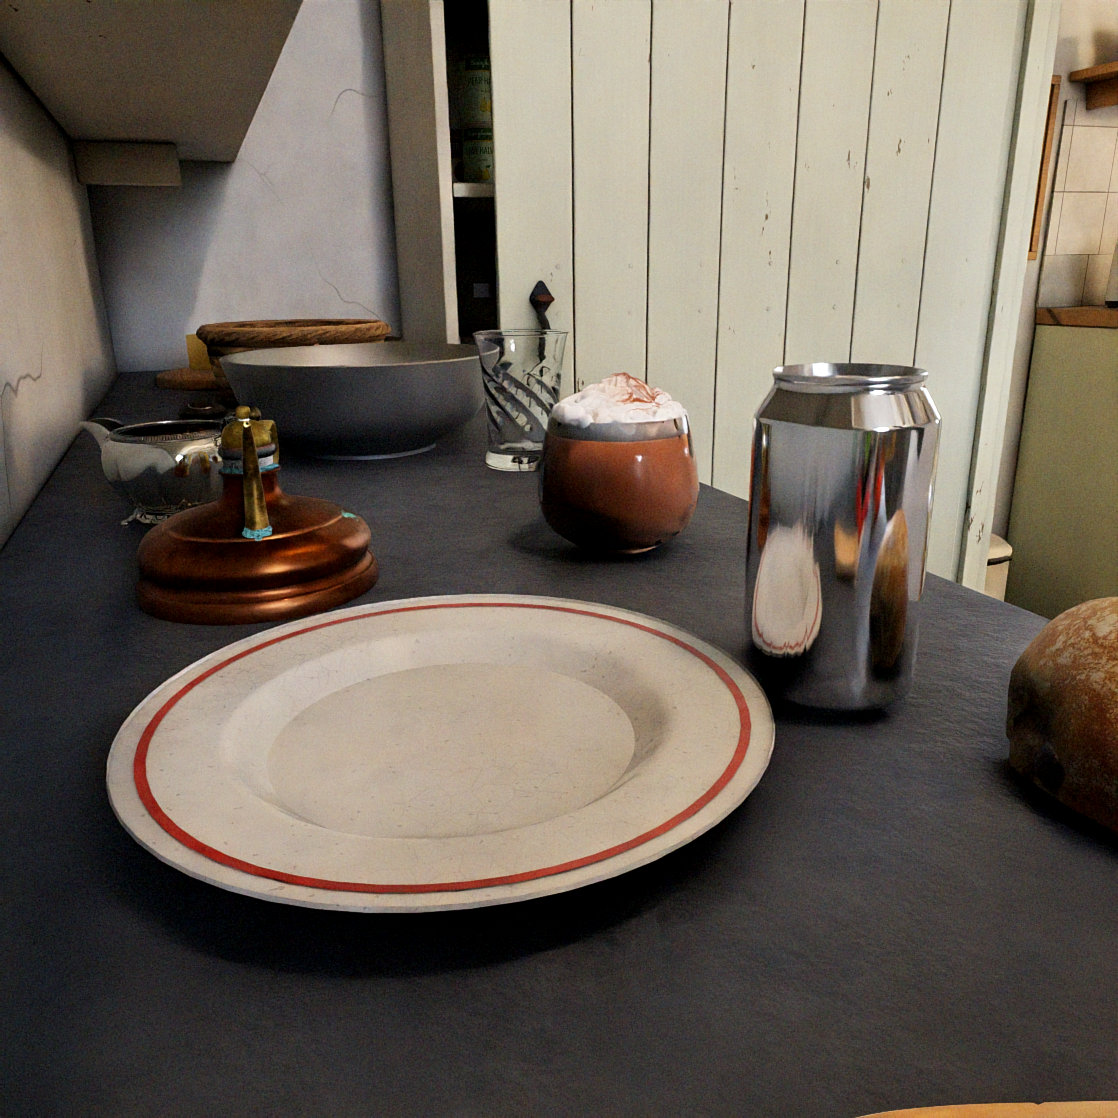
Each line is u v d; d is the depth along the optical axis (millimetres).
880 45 1397
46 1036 207
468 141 1619
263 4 698
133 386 1445
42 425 824
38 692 379
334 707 350
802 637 332
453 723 335
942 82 1433
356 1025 208
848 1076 193
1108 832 274
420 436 831
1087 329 2284
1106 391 2256
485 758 311
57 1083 195
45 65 891
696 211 1413
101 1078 196
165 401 1264
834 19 1373
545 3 1293
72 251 1223
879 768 311
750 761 281
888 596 324
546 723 334
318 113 1683
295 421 792
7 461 676
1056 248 2371
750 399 1517
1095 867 259
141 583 480
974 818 282
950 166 1470
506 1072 195
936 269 1515
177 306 1685
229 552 447
